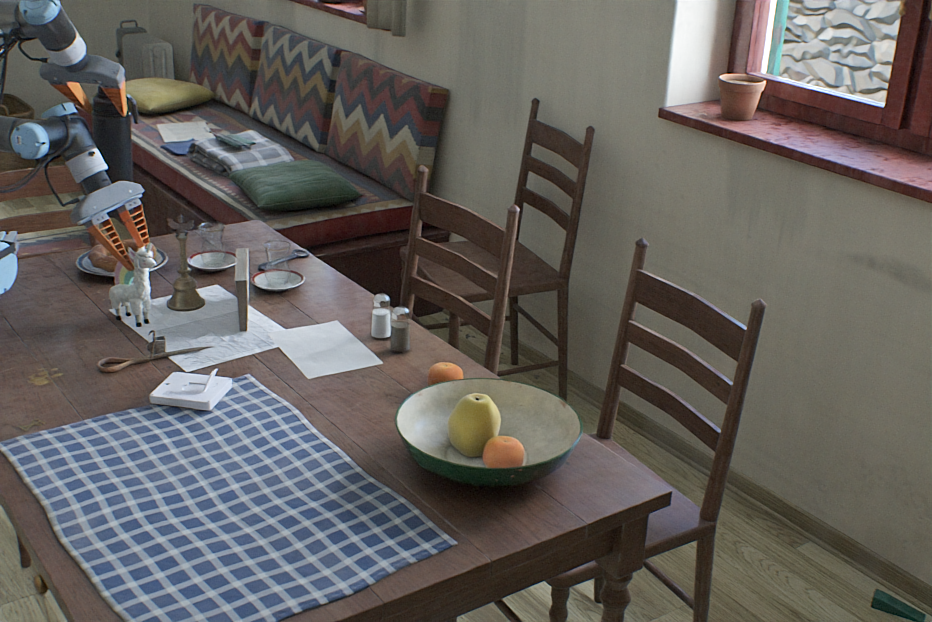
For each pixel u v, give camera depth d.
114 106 2.206
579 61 3.364
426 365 2.102
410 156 3.979
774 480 3.048
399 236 4.014
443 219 2.738
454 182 4.030
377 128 4.119
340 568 1.526
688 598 2.344
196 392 1.929
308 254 2.586
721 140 2.966
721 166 2.984
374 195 4.060
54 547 1.546
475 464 1.774
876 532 2.803
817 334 2.832
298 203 3.817
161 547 1.554
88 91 6.110
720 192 3.005
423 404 1.857
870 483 2.789
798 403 2.927
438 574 1.524
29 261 2.498
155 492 1.677
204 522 1.612
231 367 2.064
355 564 1.536
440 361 2.120
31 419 1.863
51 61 2.087
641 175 3.240
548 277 3.353
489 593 1.649
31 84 5.929
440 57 3.955
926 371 2.596
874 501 2.790
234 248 2.621
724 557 2.871
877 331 2.684
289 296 2.375
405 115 3.971
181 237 2.250
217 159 4.210
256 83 4.871
